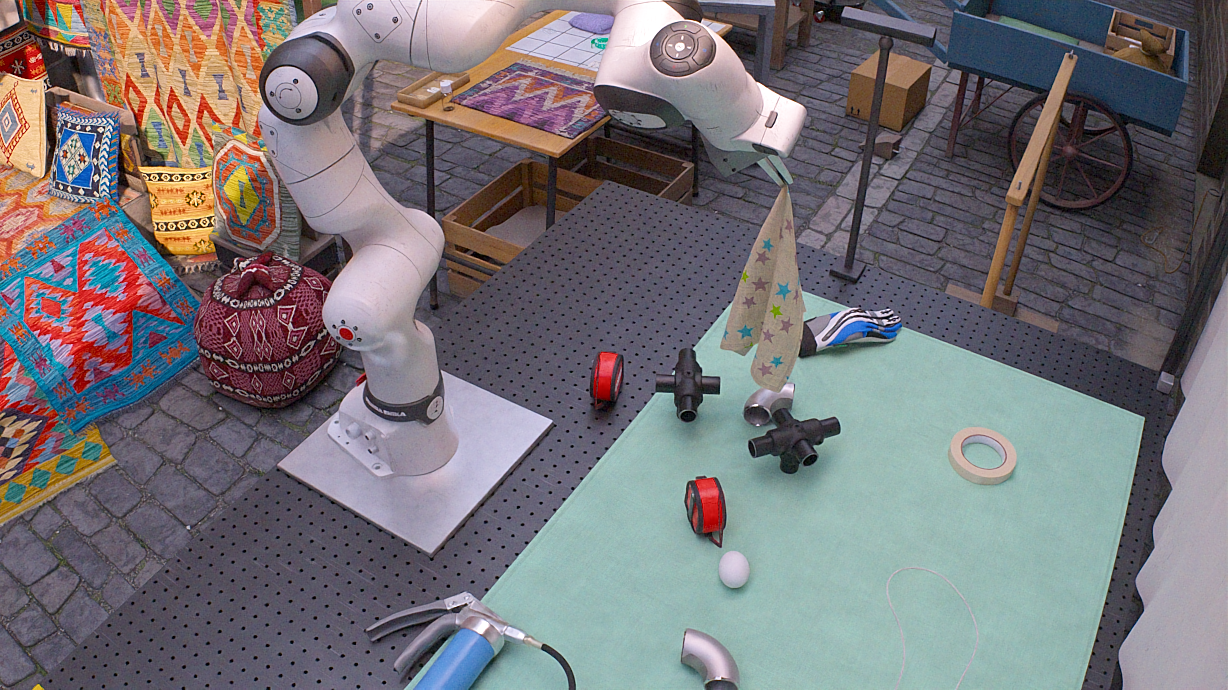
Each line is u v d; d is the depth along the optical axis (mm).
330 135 1194
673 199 3541
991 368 1732
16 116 3378
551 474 1529
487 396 1645
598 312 1845
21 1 3521
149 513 2519
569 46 3119
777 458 1559
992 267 2130
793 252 1359
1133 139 4376
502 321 1821
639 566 1391
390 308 1261
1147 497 1482
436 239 1380
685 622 1317
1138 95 3410
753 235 2054
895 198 3832
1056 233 3673
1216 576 991
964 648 1274
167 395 2888
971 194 3877
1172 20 5903
